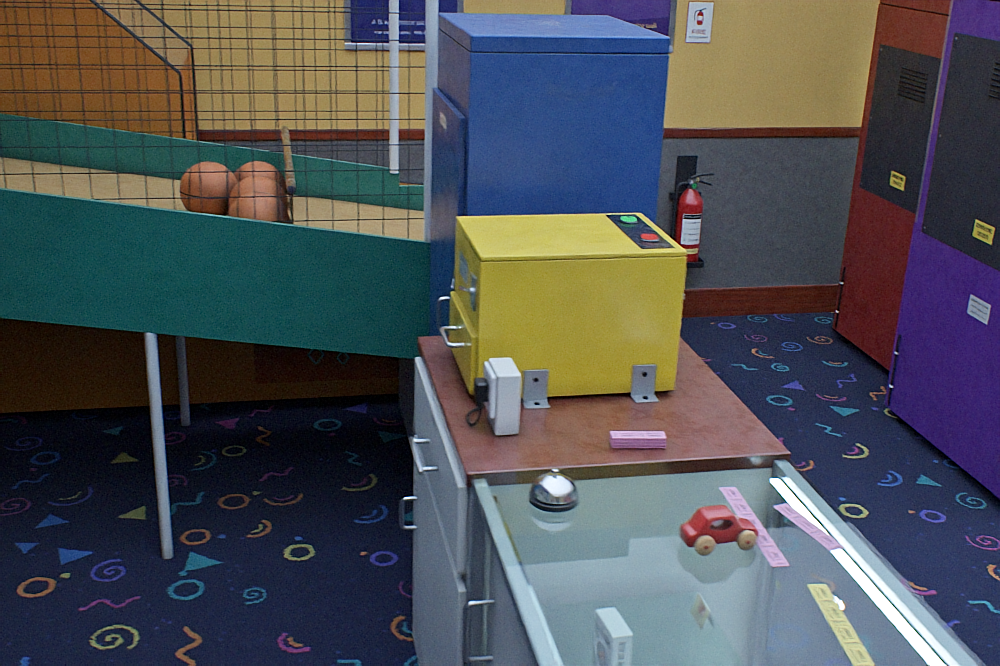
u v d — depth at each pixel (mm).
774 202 5463
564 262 2237
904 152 4691
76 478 3857
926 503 3889
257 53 4764
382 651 3027
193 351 4284
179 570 3356
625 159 2663
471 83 2532
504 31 2572
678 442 2173
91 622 3104
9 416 4290
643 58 2588
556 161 2632
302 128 4907
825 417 4525
